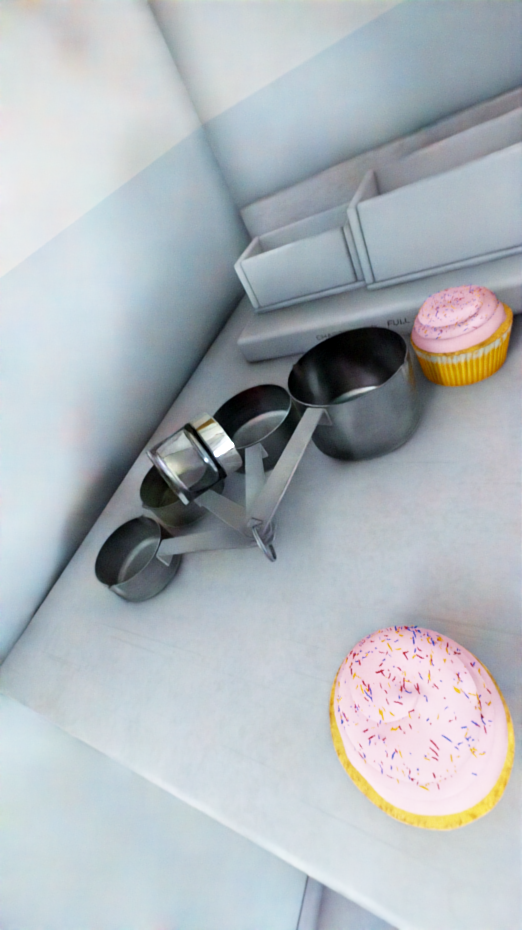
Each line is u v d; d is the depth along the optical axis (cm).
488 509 21.2
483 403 25.9
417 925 13.2
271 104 46.7
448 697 12.3
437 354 26.1
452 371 26.9
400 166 33.6
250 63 44.4
